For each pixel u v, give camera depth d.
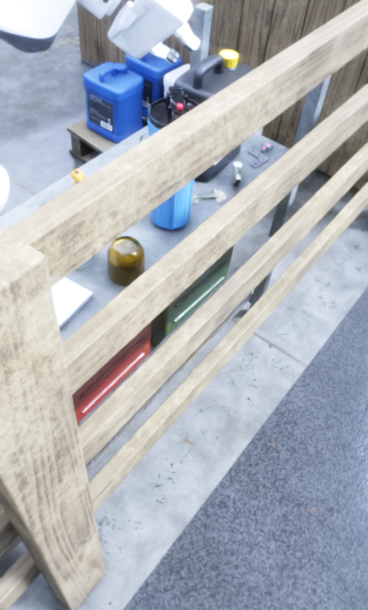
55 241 0.598
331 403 1.824
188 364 1.760
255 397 1.819
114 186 0.635
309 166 1.228
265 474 1.648
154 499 1.576
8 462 0.624
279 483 1.632
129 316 0.864
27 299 0.483
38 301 0.499
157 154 0.679
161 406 1.406
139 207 0.707
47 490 0.770
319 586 1.456
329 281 2.186
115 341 0.872
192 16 2.536
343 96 2.304
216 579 1.450
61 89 3.001
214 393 1.818
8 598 1.123
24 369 0.543
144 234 1.206
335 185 1.574
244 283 1.306
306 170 1.226
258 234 2.342
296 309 2.082
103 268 1.132
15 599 1.164
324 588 1.453
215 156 0.809
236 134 0.828
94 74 2.329
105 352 0.863
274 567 1.479
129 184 0.658
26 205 1.242
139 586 1.426
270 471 1.655
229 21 2.430
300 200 2.512
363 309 2.105
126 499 1.571
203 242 0.962
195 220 1.248
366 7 1.027
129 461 1.317
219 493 1.600
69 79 3.076
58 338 0.565
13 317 0.481
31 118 2.798
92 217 0.631
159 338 1.715
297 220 1.462
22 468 0.663
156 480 1.613
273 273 2.197
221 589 1.435
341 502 1.608
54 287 1.070
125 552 1.478
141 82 2.334
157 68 2.400
